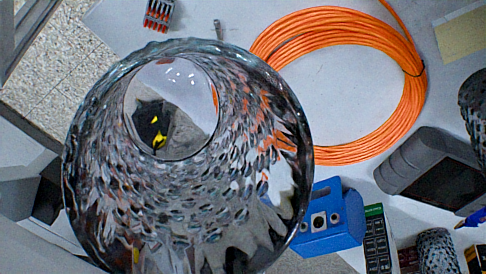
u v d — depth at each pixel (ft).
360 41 1.147
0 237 0.236
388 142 1.508
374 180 1.826
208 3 1.154
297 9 1.144
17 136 5.375
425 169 1.516
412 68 1.188
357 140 1.590
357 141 1.589
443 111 1.417
